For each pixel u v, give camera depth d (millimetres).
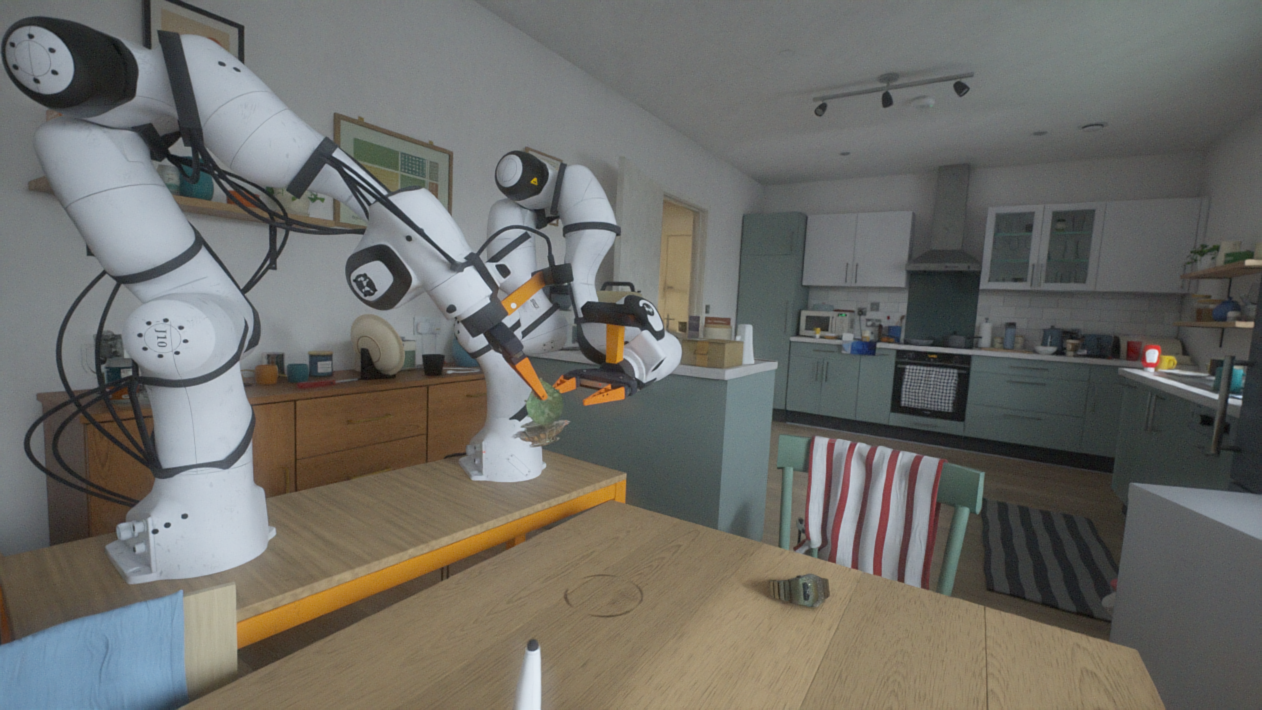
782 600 738
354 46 2154
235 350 734
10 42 576
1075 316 4702
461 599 702
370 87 2224
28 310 1481
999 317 4999
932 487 1038
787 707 538
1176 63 2881
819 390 5356
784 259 5474
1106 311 4590
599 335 1074
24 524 1511
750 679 577
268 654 1679
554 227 3246
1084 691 584
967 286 5123
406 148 2373
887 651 637
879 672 598
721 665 597
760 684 570
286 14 1942
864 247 5294
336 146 755
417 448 2071
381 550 838
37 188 1424
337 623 1853
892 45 2840
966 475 1000
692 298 5084
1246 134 3541
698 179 4775
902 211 5098
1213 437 1636
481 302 733
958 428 4731
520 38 2883
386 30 2259
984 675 602
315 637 1773
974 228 5076
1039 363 4397
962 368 4692
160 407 713
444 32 2492
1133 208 4226
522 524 1035
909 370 4855
